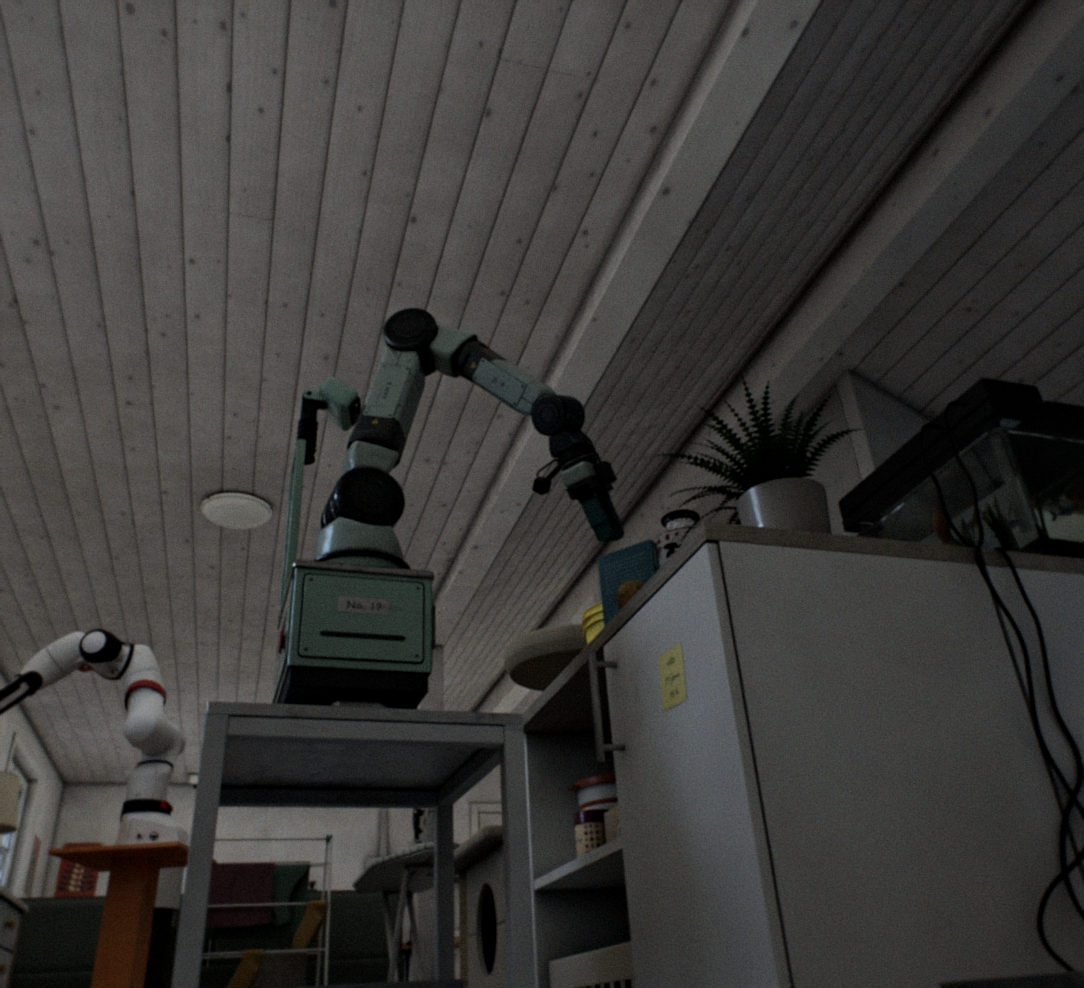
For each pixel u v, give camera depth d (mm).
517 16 2122
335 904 4809
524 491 3841
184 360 3127
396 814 8527
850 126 2938
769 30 2088
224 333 3022
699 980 1105
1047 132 3214
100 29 2093
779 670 1134
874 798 1086
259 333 3026
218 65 2187
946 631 1241
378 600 1363
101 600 4748
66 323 2932
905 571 1272
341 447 3641
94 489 3809
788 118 2690
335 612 1333
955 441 1618
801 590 1204
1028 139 3257
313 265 2774
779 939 974
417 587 1393
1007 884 1082
